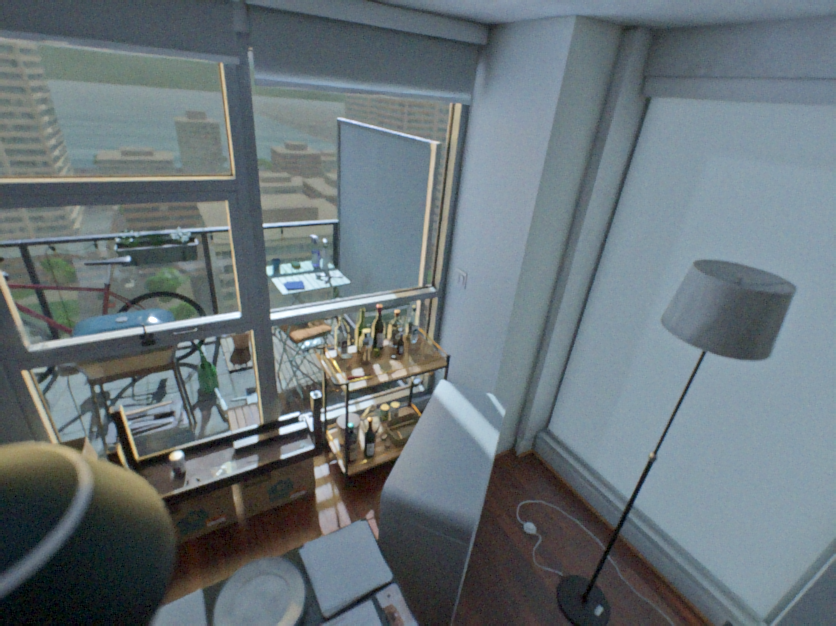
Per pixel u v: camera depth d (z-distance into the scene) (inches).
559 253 92.08
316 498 99.99
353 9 70.30
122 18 58.39
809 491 67.60
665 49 72.88
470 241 101.54
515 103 81.77
